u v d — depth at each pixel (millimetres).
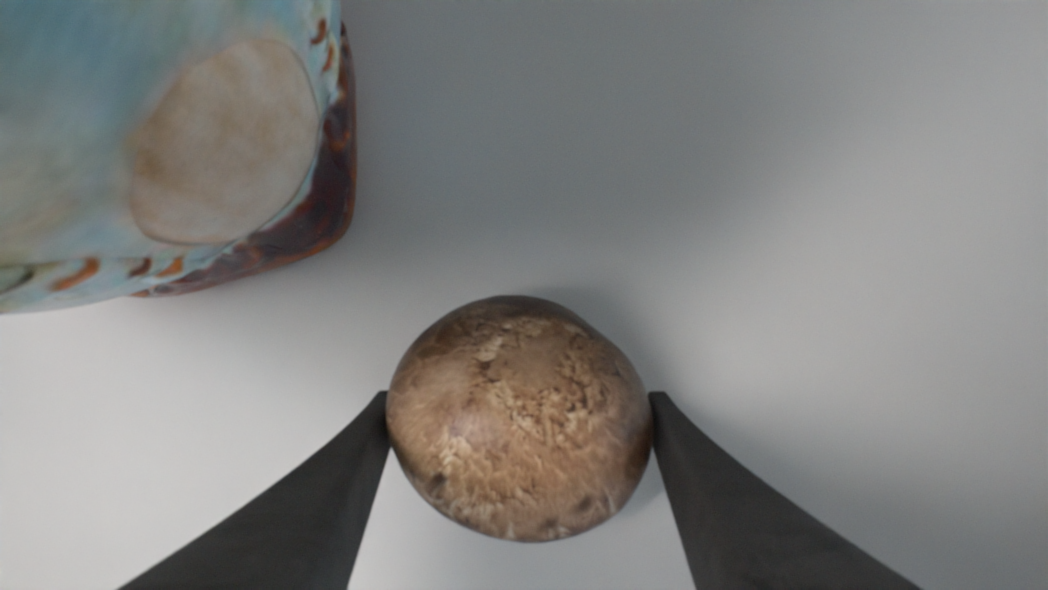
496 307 143
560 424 127
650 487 160
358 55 170
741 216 165
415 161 167
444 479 129
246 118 92
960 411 161
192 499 161
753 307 163
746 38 169
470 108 168
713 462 121
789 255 164
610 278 164
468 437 128
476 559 159
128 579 160
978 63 168
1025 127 166
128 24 63
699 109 168
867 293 163
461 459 128
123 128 74
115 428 163
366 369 163
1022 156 166
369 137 168
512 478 127
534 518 127
